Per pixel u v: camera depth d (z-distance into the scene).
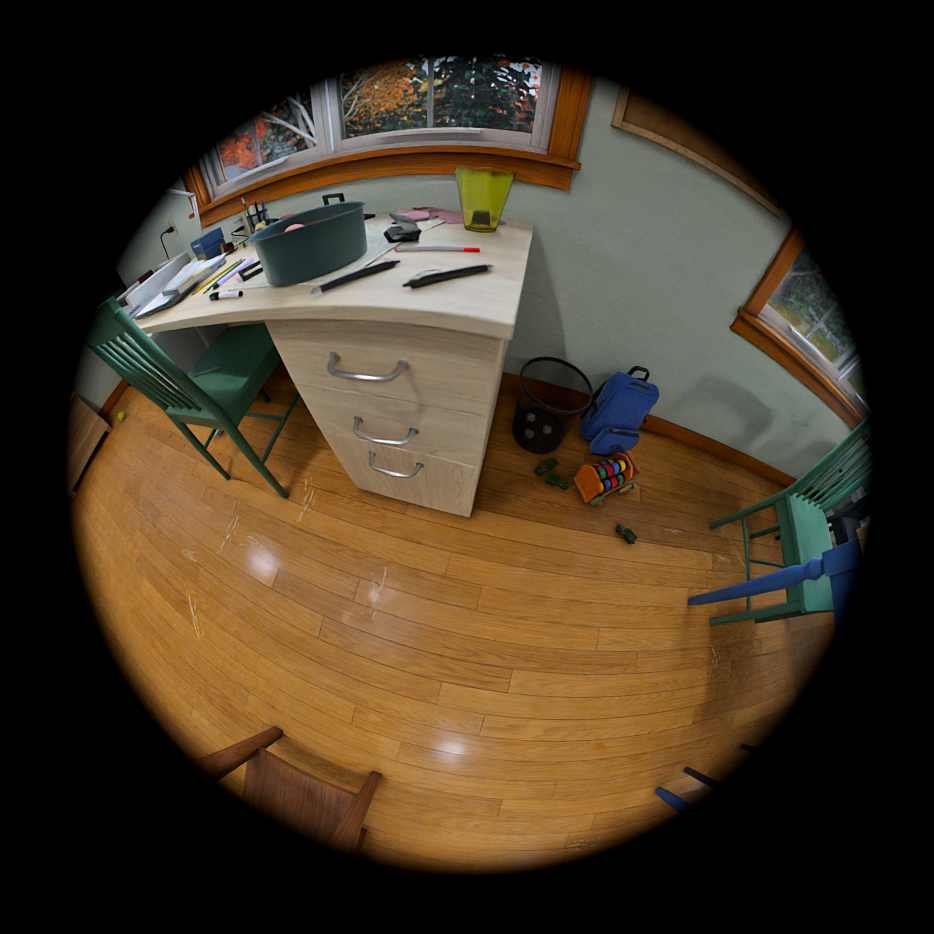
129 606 0.549
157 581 0.653
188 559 0.738
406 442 0.534
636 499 1.013
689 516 0.984
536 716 0.625
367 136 0.427
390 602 0.791
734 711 0.524
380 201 0.600
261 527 0.858
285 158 0.443
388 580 0.825
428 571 0.849
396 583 0.822
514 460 1.065
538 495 1.000
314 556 0.835
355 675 0.660
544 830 0.379
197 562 0.742
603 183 0.441
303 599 0.759
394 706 0.623
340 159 0.438
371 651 0.707
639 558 0.893
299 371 0.457
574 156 0.390
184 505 0.846
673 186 0.366
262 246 0.264
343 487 0.967
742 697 0.549
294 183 0.502
